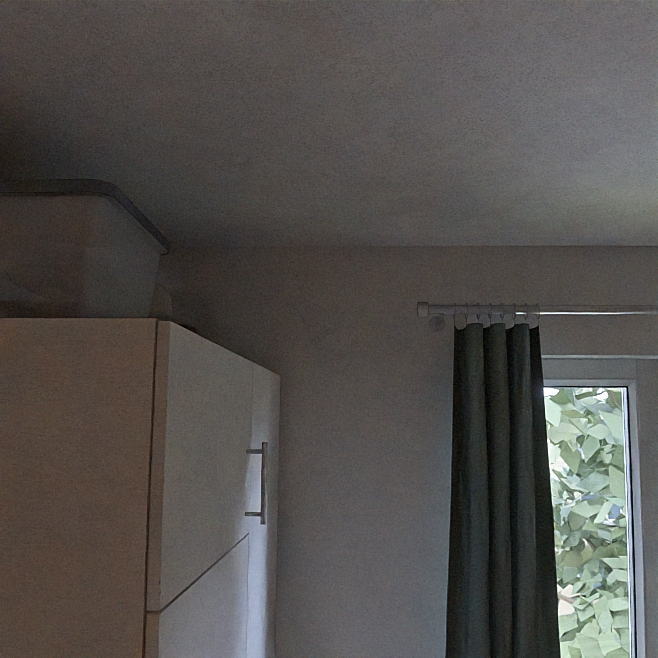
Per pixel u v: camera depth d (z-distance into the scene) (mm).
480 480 1583
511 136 1136
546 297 1814
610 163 1243
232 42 860
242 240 1825
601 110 1031
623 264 1812
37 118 1080
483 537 1562
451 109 1042
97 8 784
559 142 1156
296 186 1399
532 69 915
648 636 1746
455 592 1621
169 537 819
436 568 1729
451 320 1824
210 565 1027
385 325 1835
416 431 1786
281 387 1830
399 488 1767
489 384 1700
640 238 1745
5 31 829
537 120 1073
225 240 1826
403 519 1754
